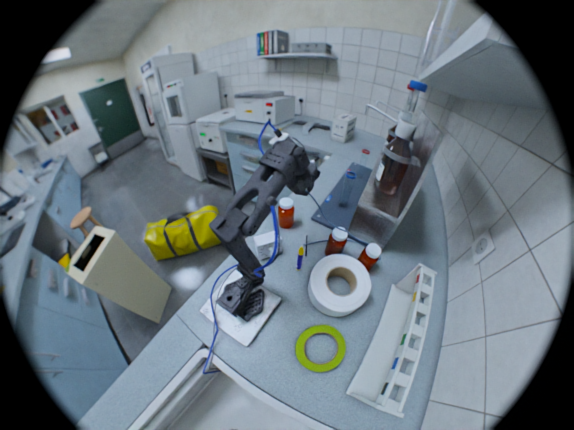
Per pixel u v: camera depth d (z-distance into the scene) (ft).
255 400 1.281
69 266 1.698
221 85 5.780
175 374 0.888
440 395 0.626
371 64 2.957
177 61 4.684
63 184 5.013
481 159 1.283
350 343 1.129
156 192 7.236
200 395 1.244
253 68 4.649
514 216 0.691
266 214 0.847
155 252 4.449
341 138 3.508
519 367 0.303
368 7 1.932
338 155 3.113
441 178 2.609
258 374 0.978
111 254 2.231
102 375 1.504
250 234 0.817
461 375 0.588
